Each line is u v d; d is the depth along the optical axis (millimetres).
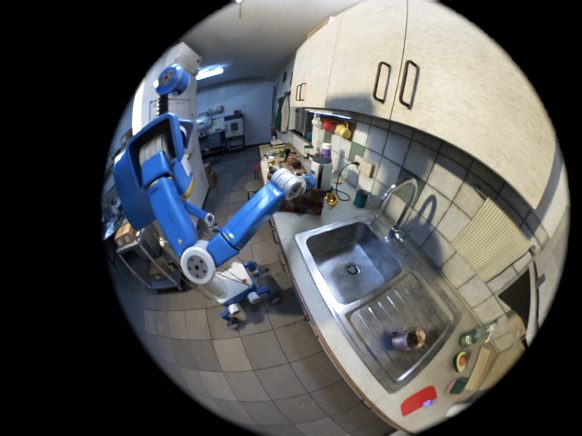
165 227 167
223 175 2715
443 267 543
